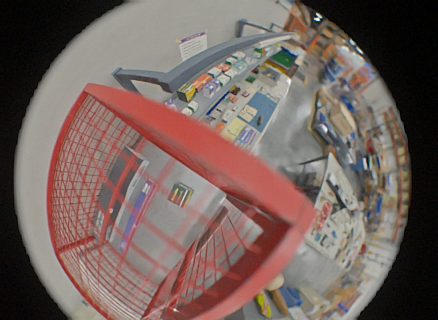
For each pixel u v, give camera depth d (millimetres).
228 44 186
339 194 1031
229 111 1079
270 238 121
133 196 596
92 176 389
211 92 590
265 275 95
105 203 464
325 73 1688
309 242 1094
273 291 1276
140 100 107
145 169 605
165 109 106
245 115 1140
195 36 306
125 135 531
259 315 731
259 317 688
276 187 101
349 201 1121
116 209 507
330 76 1468
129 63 225
